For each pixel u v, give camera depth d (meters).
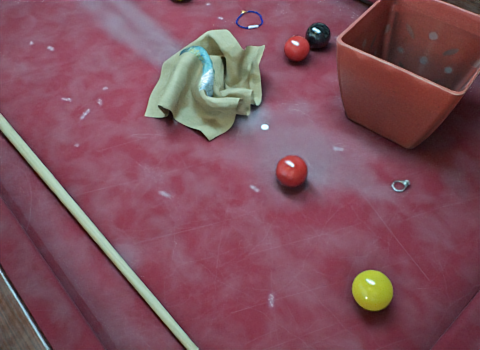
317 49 0.893
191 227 0.649
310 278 0.601
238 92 0.755
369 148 0.737
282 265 0.613
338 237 0.638
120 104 0.803
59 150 0.739
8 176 0.708
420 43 0.756
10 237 0.597
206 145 0.743
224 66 0.824
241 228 0.648
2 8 0.988
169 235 0.642
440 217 0.657
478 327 0.521
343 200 0.676
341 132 0.759
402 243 0.631
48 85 0.835
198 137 0.754
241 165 0.717
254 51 0.812
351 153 0.731
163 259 0.619
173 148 0.740
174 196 0.682
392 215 0.659
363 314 0.571
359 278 0.557
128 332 0.560
